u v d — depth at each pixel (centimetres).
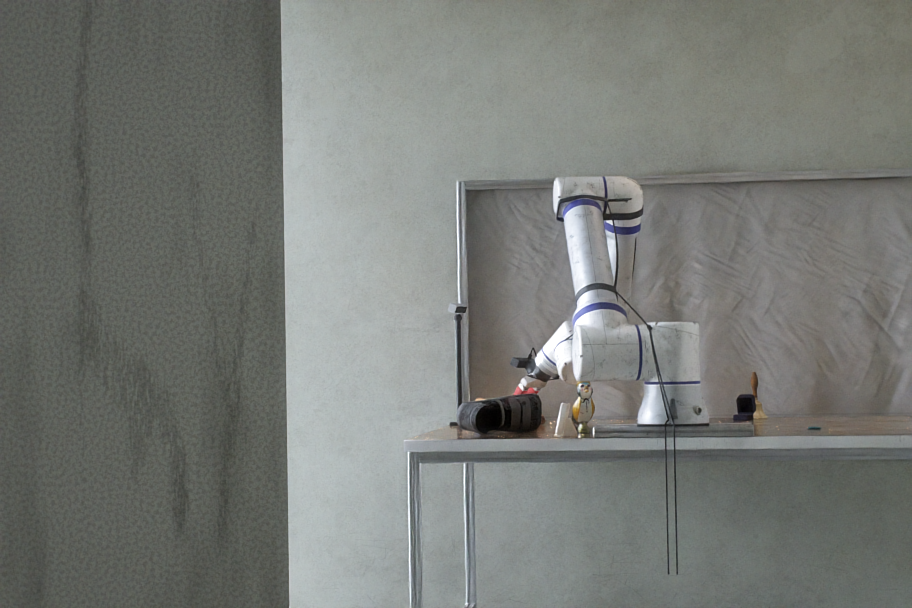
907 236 606.2
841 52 621.3
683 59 628.2
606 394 618.5
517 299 623.3
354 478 640.0
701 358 614.6
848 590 616.9
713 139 626.3
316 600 640.7
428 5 640.4
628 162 629.9
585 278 504.8
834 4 622.0
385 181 640.9
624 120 630.4
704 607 623.0
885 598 615.2
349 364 641.1
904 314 606.0
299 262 644.3
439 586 635.1
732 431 485.1
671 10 629.2
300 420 643.0
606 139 631.1
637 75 630.2
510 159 635.3
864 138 619.6
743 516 622.0
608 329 489.0
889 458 478.9
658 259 616.9
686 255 616.6
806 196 611.2
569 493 629.9
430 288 638.0
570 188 526.8
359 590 638.8
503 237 624.7
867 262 608.1
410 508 495.3
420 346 638.0
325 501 641.1
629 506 627.1
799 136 622.5
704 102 626.9
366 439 639.7
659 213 617.3
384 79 641.8
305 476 642.3
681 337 487.9
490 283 625.0
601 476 628.6
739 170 624.8
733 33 626.2
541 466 631.4
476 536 633.8
